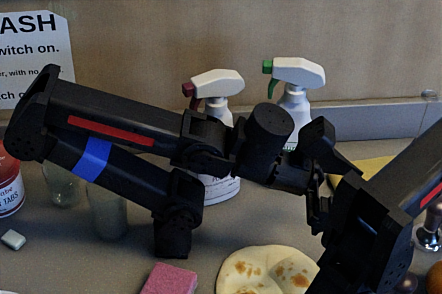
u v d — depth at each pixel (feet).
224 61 4.043
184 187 3.583
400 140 4.493
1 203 3.913
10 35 3.767
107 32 3.829
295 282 3.615
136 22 3.803
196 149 3.229
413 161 2.393
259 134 3.148
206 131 3.261
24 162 4.314
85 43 3.864
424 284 3.699
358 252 2.444
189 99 4.213
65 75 3.992
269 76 4.150
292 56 4.064
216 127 3.303
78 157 3.341
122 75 4.042
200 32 3.889
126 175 3.414
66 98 3.144
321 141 3.163
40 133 3.177
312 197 3.356
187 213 3.523
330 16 3.894
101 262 3.786
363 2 3.848
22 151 3.265
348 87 4.265
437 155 2.391
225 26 3.878
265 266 3.740
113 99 3.235
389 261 2.332
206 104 3.653
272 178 3.374
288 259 3.737
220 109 3.647
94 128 3.209
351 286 2.455
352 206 2.505
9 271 3.730
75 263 3.778
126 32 3.842
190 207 3.505
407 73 4.231
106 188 3.478
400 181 2.354
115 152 3.451
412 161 2.394
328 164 3.595
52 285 3.673
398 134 4.477
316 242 3.900
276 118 3.196
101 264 3.777
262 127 3.122
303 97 3.745
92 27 3.797
